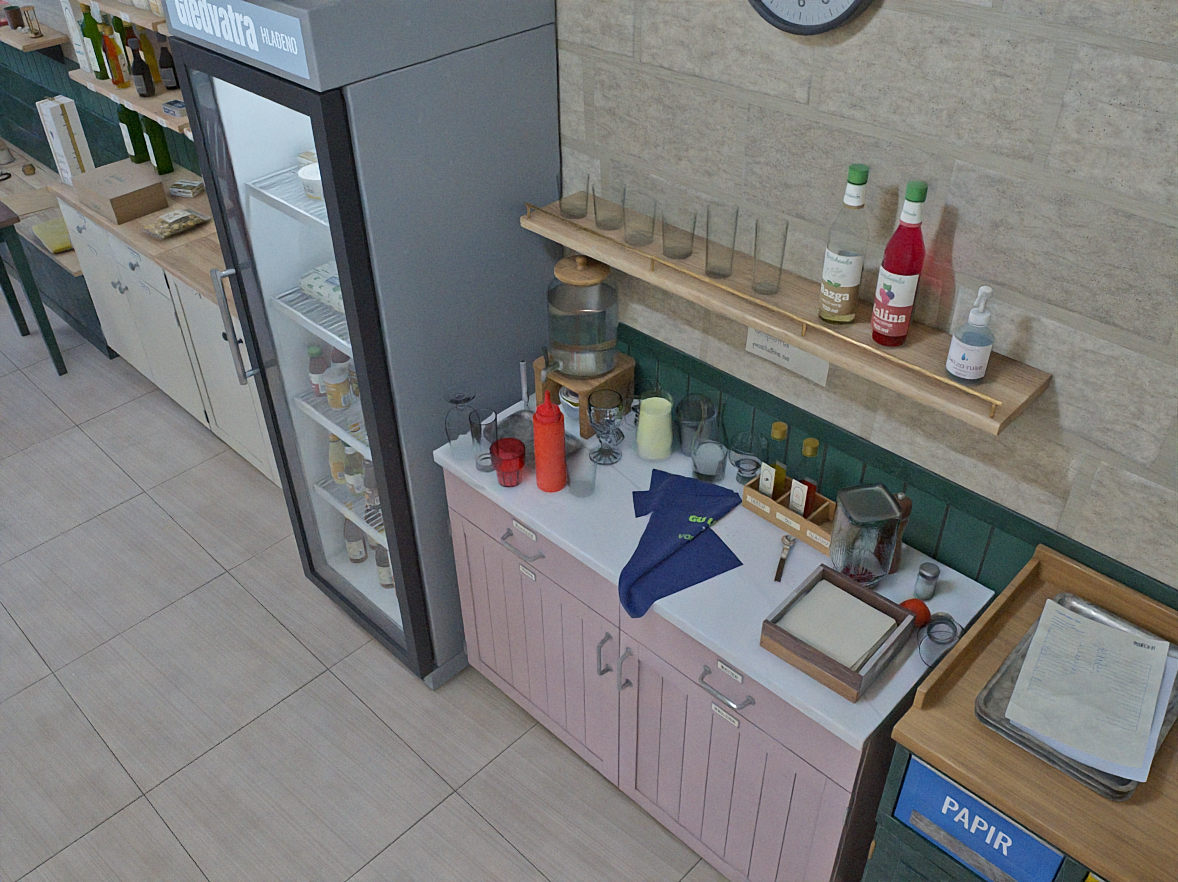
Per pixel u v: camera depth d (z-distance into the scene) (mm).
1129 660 1748
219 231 2499
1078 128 1553
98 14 3738
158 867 2573
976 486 1991
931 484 2060
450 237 2271
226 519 3635
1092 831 1526
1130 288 1607
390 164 2069
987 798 1601
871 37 1732
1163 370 1628
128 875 2557
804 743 1944
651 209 2292
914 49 1686
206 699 2996
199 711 2962
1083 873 1542
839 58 1792
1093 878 1537
